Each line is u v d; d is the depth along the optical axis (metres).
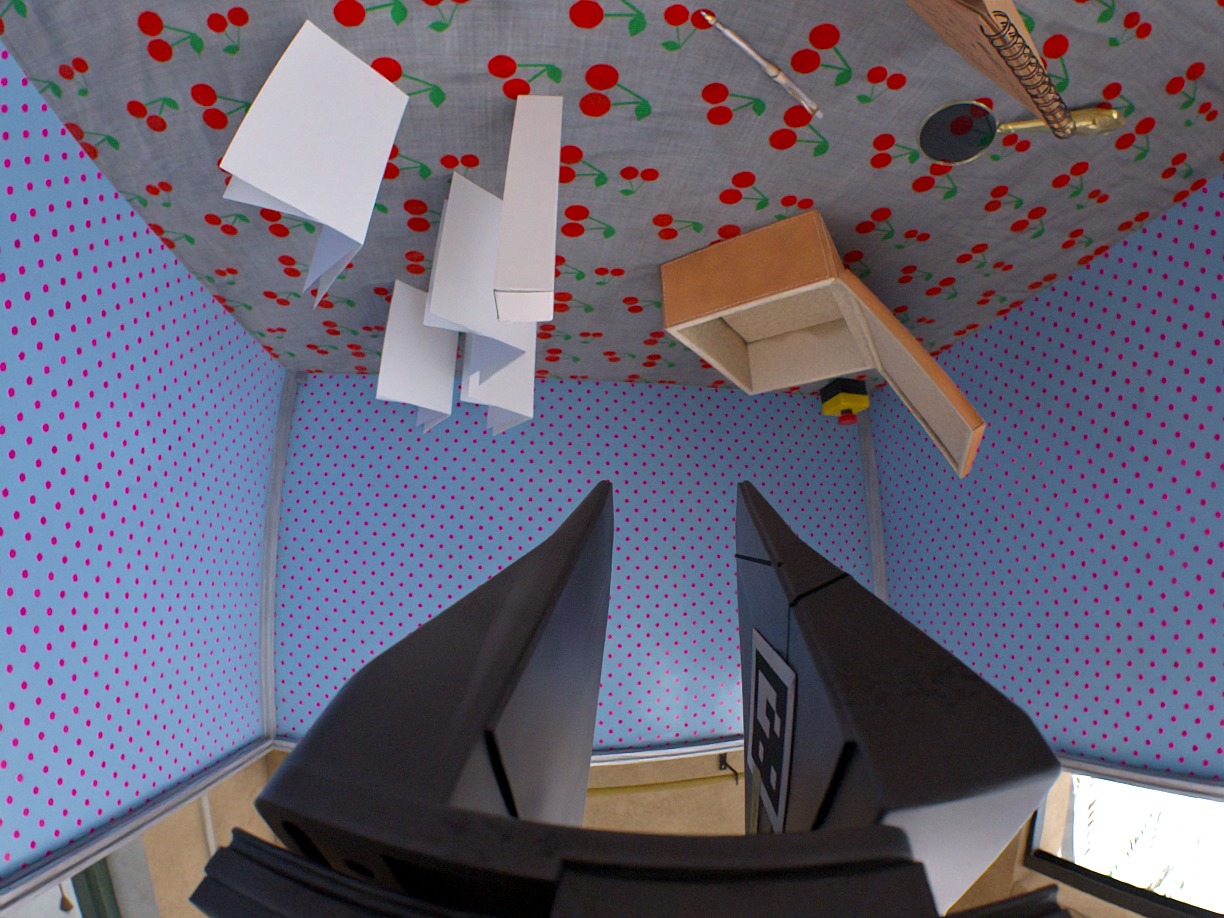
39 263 0.238
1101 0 0.145
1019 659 0.538
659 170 0.402
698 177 0.409
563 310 0.649
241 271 0.492
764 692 0.071
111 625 0.346
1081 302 0.455
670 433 0.891
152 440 0.433
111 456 0.364
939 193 0.388
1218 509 0.274
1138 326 0.374
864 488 0.932
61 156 0.228
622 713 0.759
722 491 0.880
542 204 0.290
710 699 0.786
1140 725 0.324
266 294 0.549
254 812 1.022
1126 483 0.400
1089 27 0.170
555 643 0.065
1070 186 0.329
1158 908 0.369
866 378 0.865
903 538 0.833
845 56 0.265
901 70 0.266
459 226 0.391
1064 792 0.864
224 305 0.557
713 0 0.237
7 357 0.219
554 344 0.748
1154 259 0.336
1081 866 0.643
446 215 0.381
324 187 0.245
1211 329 0.276
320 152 0.242
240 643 0.612
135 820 0.291
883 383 0.886
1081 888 0.590
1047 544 0.518
